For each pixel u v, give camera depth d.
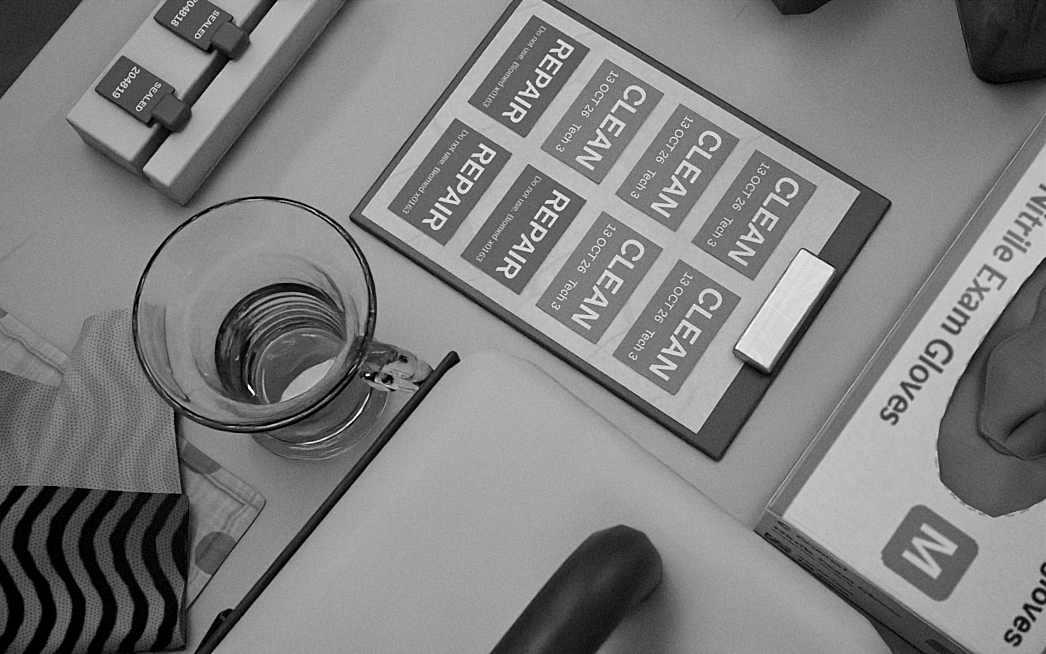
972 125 0.711
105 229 0.721
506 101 0.722
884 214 0.701
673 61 0.729
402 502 0.448
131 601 0.662
